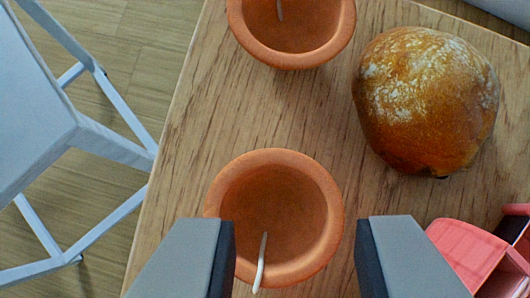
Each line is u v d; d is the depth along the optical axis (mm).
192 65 302
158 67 1170
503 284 214
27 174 381
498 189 307
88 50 1162
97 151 481
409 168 278
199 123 298
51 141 375
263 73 304
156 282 56
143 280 57
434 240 240
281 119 302
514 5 394
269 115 302
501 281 218
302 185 265
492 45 319
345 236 297
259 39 287
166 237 66
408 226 67
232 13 248
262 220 286
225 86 302
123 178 1135
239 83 303
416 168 277
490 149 310
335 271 294
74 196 1121
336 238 239
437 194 304
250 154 241
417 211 302
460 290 53
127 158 599
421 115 251
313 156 301
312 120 303
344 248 296
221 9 307
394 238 65
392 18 315
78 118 396
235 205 270
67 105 385
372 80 268
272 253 268
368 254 62
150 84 1164
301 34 298
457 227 231
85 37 1166
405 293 53
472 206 305
